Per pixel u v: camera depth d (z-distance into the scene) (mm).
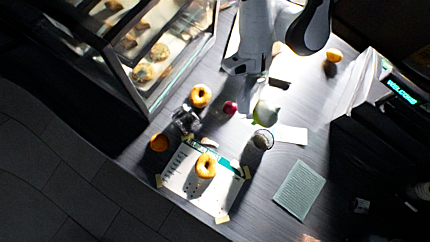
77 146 1694
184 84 957
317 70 1054
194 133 899
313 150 935
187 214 1648
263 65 572
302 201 865
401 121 804
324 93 1022
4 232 1471
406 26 1885
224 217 819
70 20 429
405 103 720
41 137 1670
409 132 794
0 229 1475
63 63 923
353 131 942
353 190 903
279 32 531
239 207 836
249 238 808
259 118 657
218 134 909
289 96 997
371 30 2147
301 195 871
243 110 589
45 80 890
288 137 938
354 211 867
